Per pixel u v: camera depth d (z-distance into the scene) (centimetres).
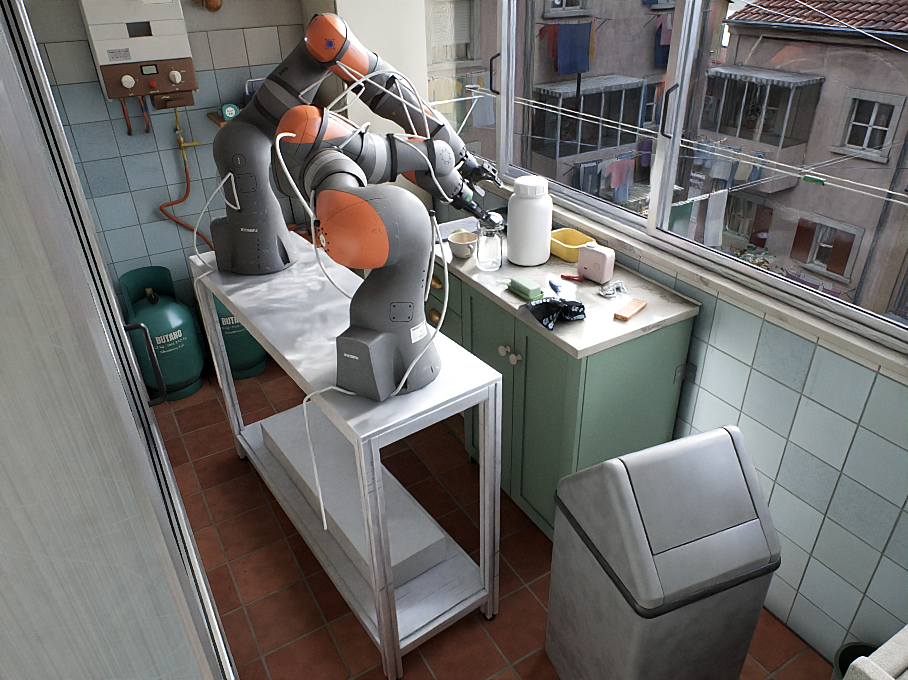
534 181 203.2
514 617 198.6
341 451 229.1
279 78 185.7
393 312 142.0
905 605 158.4
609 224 216.7
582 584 152.6
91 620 12.2
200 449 271.2
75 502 11.1
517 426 212.7
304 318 180.7
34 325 9.6
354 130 168.7
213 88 281.3
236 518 237.0
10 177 8.6
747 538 134.7
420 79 282.5
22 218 8.9
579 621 158.8
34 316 9.5
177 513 111.9
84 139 265.1
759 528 135.9
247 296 193.6
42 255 9.2
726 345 183.8
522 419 208.5
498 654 188.3
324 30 177.4
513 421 214.1
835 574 173.5
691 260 190.7
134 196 283.6
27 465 10.4
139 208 286.7
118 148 272.7
